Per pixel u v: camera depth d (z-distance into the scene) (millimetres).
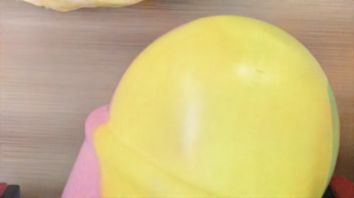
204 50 112
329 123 115
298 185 112
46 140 143
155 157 111
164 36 119
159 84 112
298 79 112
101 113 122
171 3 138
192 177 109
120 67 140
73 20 139
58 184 145
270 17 138
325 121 114
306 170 112
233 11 138
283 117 109
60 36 139
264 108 109
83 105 142
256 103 109
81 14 139
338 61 139
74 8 132
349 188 132
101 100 141
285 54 114
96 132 116
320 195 118
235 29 115
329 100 116
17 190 137
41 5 134
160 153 110
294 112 110
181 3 138
